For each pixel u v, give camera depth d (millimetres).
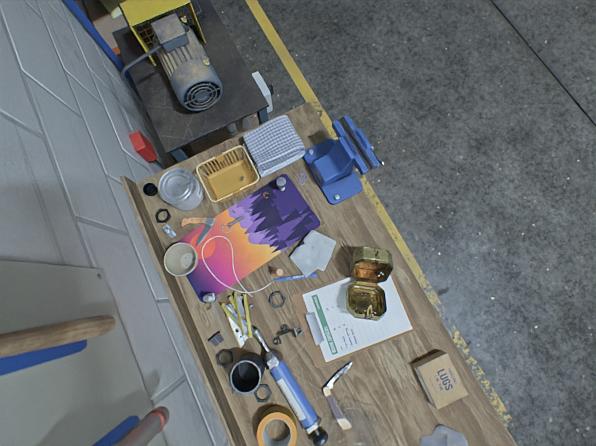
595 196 1923
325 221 979
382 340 892
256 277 940
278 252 952
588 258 1834
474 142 2016
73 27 1262
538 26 2224
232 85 1281
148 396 545
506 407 1652
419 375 849
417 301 920
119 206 848
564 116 2055
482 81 2123
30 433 326
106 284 590
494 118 2056
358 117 2065
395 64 2160
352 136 877
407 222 1895
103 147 943
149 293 767
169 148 1217
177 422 611
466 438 834
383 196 1935
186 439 612
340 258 952
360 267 934
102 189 798
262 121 1367
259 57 2182
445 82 2123
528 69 2142
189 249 931
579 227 1878
